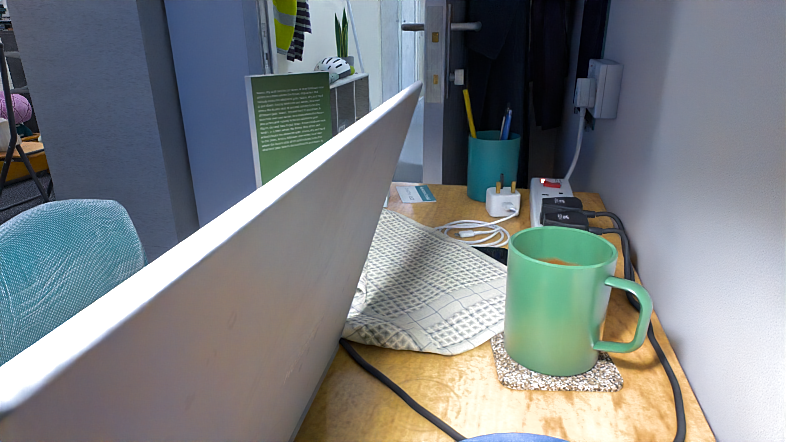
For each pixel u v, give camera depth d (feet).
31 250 1.512
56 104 7.107
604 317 1.302
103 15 6.478
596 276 1.216
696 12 1.619
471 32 4.401
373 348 1.479
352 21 12.417
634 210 2.215
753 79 1.200
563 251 1.451
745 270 1.171
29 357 0.194
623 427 1.179
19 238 1.501
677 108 1.737
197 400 0.378
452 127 4.299
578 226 1.795
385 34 16.559
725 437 1.209
